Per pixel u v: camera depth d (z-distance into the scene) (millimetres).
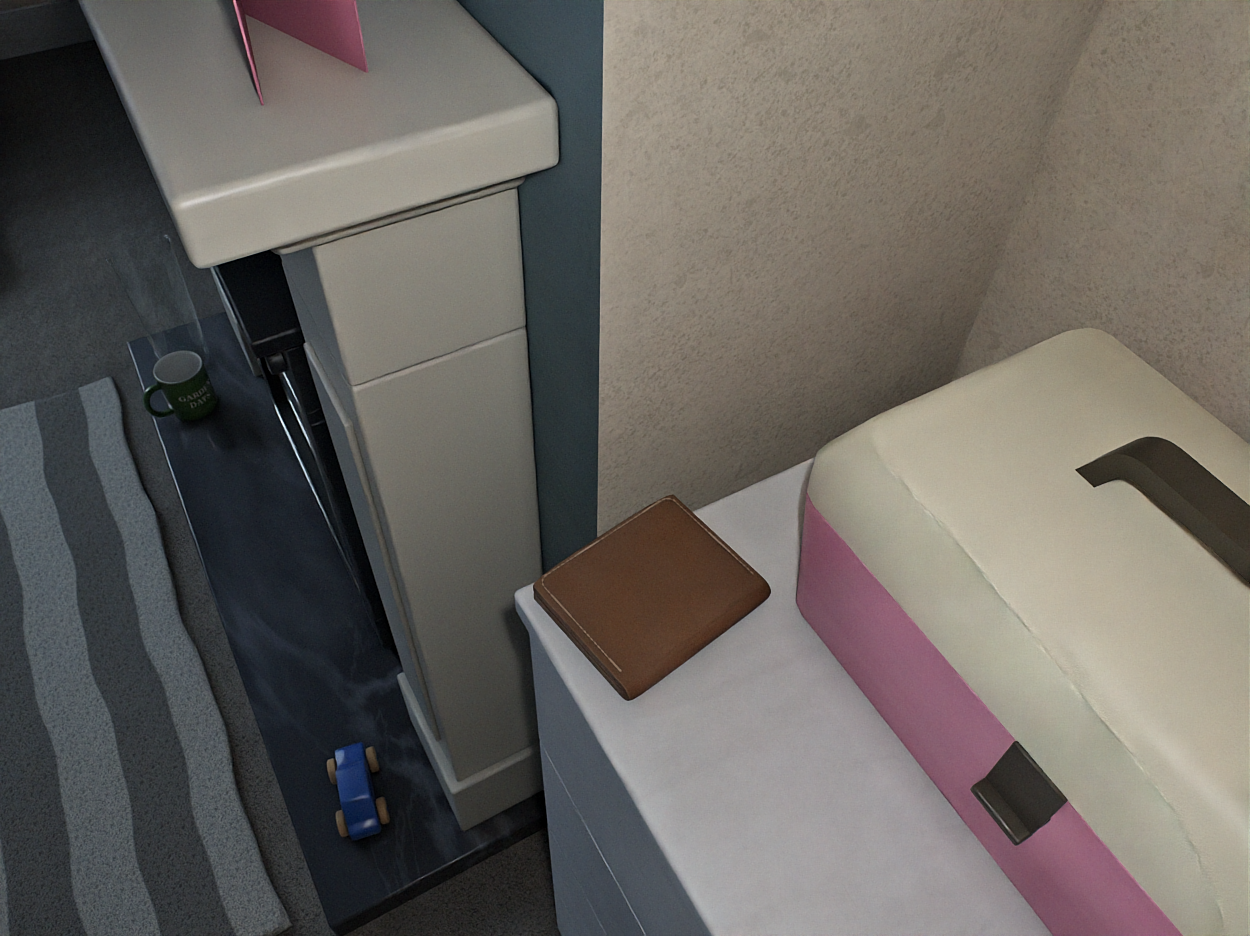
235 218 435
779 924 458
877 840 485
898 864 478
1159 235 601
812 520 496
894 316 707
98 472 1633
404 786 1257
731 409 682
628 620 543
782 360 671
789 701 533
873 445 449
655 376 610
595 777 588
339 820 1193
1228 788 341
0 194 2155
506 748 1132
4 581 1489
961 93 569
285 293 956
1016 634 396
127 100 472
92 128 2340
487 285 620
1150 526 417
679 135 482
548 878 1235
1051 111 628
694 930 507
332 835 1213
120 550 1533
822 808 495
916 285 692
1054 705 385
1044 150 654
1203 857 344
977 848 484
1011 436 449
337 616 1419
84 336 1861
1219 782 342
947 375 817
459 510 769
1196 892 346
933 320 740
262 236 448
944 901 467
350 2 465
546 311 623
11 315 1895
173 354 1631
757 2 449
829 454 471
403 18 531
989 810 417
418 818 1230
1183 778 349
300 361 952
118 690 1377
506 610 913
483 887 1226
